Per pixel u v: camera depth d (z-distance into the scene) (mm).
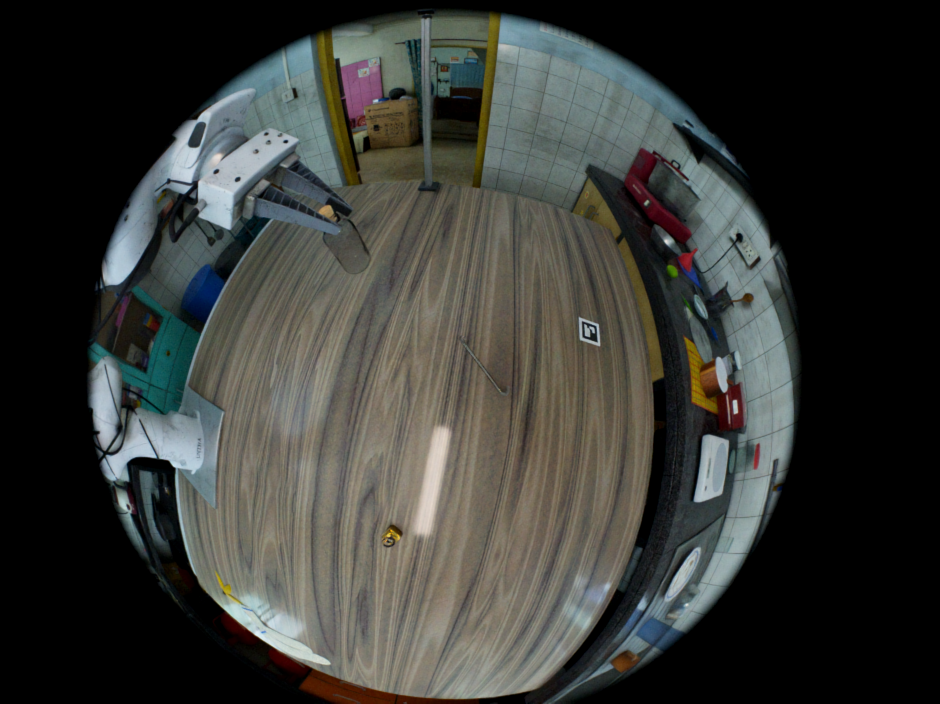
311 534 297
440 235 512
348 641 194
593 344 426
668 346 392
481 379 398
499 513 325
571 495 331
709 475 217
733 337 344
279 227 558
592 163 711
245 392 377
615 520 306
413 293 452
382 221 534
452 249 496
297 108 452
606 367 410
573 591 254
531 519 320
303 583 251
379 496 331
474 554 300
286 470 334
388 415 376
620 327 444
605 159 642
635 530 290
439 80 2618
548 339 426
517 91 436
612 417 376
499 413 380
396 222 531
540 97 432
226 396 371
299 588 243
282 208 132
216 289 903
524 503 330
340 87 635
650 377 405
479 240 509
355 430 366
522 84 382
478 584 277
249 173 86
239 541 259
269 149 91
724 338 389
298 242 519
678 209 397
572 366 409
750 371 237
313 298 450
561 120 530
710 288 465
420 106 1831
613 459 349
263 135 78
